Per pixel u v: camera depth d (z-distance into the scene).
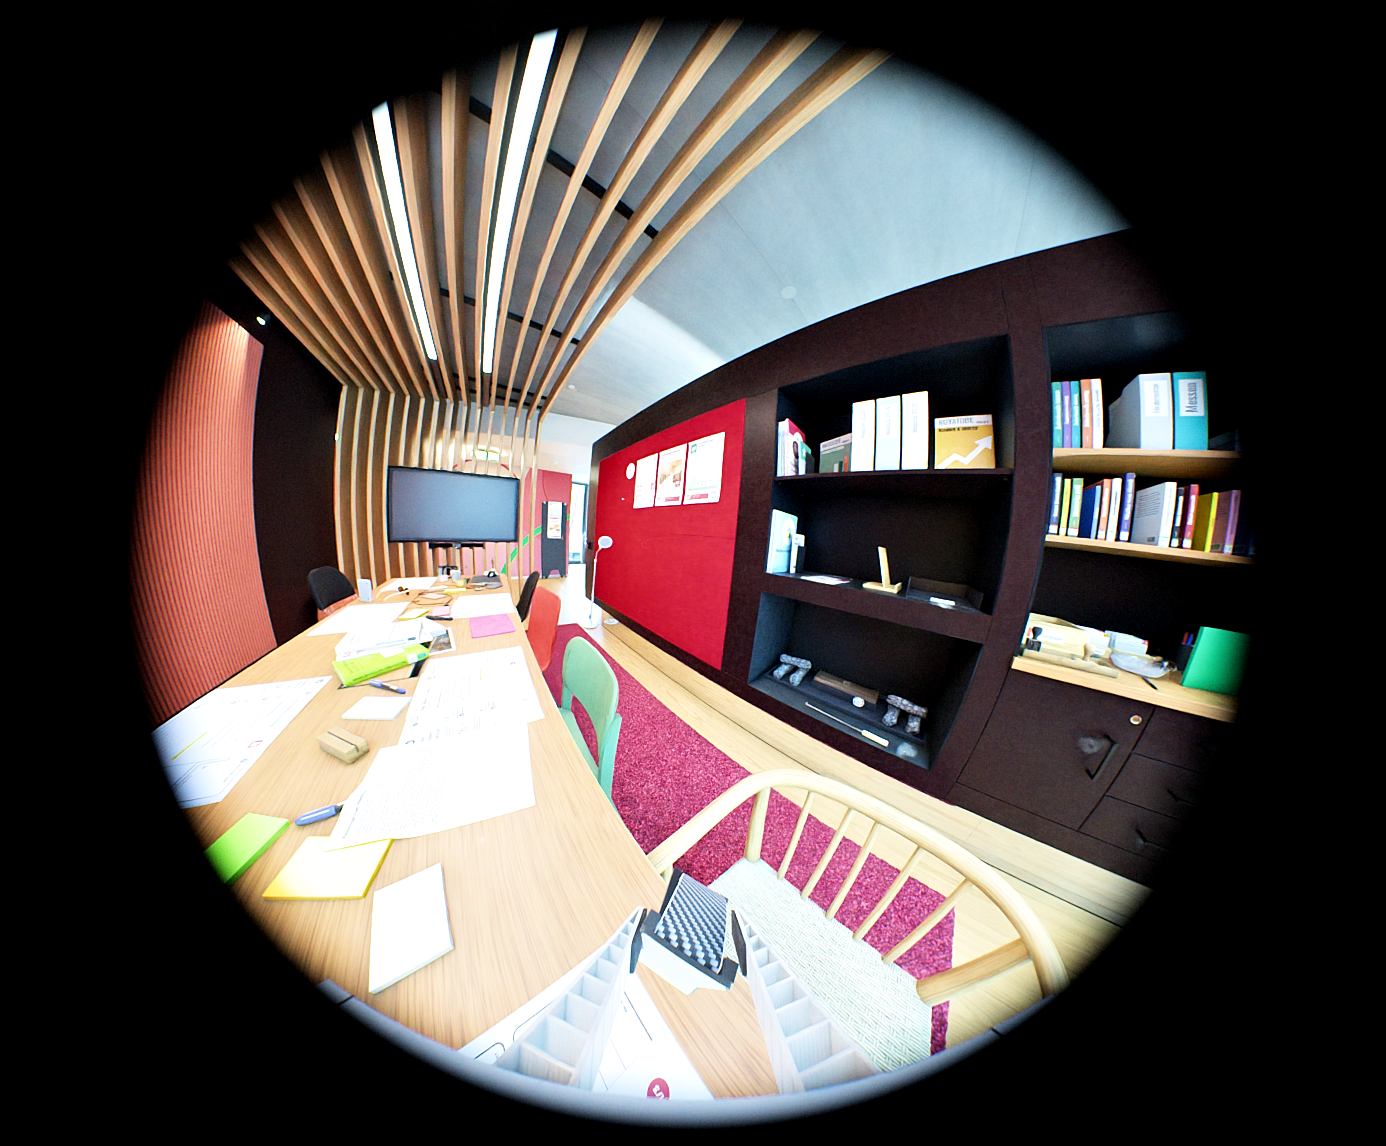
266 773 0.157
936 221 0.556
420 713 0.400
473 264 0.901
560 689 1.609
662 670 2.045
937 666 0.963
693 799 0.923
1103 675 0.337
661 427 1.758
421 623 0.731
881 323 0.687
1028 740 0.447
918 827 0.258
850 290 1.073
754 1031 0.084
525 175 0.526
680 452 1.601
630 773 1.032
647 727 1.365
